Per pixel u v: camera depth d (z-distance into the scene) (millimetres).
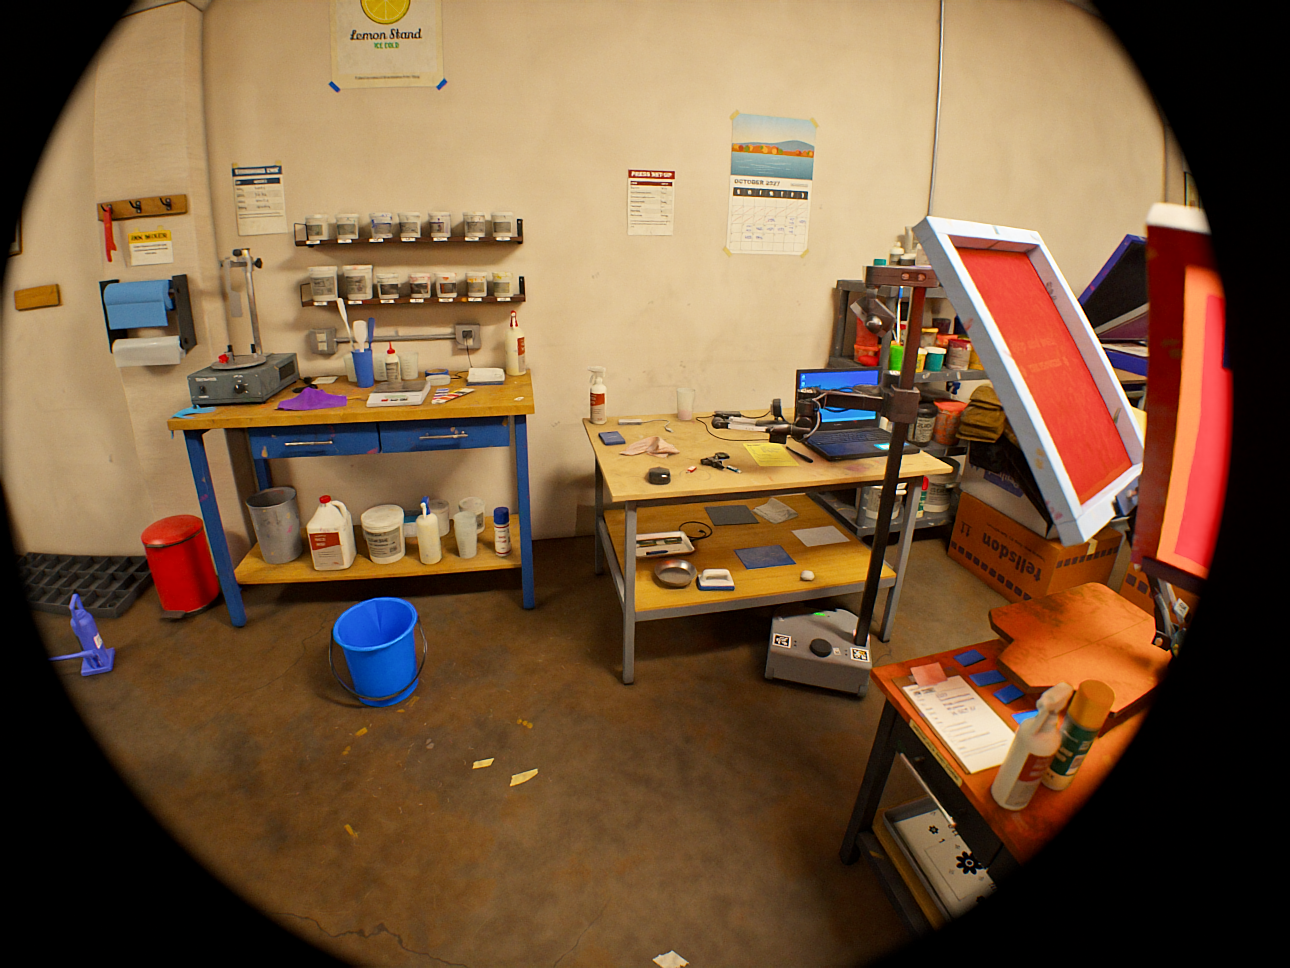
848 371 2073
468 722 1654
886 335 2285
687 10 2206
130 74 1742
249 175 2082
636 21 2186
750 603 1825
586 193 2347
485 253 2341
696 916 1094
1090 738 701
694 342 2618
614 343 2550
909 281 1383
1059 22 2484
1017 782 711
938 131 2523
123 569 2307
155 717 1529
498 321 2429
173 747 1430
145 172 1861
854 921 1042
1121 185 2824
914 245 2518
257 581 2021
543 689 1801
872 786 1098
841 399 1622
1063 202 2777
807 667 1747
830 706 1709
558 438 2629
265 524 2070
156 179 1877
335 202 2177
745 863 1218
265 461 2341
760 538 2175
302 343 2304
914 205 2625
